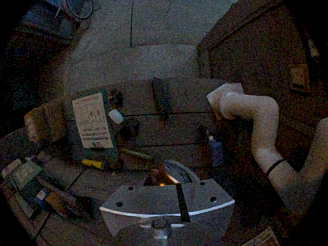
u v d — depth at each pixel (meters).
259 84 0.302
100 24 0.812
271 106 0.143
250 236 0.094
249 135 0.402
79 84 1.039
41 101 1.077
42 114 0.290
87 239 0.127
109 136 0.452
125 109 0.425
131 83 0.396
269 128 0.154
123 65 0.996
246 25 0.233
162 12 0.794
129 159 0.492
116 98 0.387
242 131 0.466
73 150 0.494
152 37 0.906
